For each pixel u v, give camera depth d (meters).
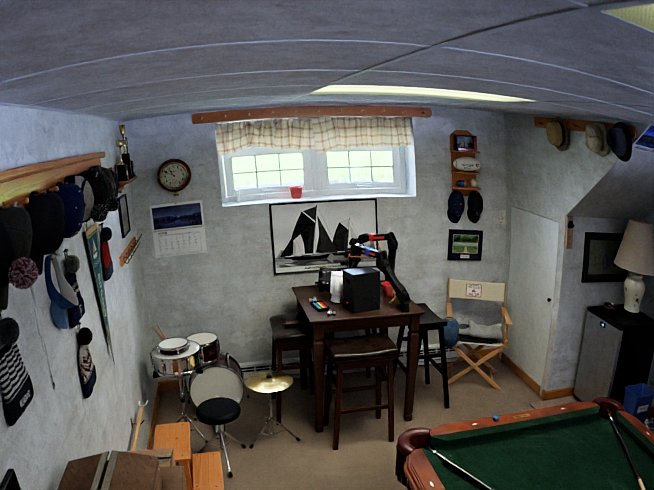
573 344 3.597
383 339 3.478
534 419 2.204
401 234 4.179
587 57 0.793
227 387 4.120
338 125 3.864
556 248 3.374
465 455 2.119
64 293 1.976
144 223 4.120
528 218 3.718
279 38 0.989
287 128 3.874
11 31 0.625
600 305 3.457
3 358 1.372
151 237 4.169
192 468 3.314
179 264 4.266
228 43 1.015
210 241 4.194
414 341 3.547
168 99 2.360
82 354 2.216
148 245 4.195
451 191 4.017
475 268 4.297
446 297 4.409
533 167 3.465
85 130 2.547
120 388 3.032
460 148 3.762
